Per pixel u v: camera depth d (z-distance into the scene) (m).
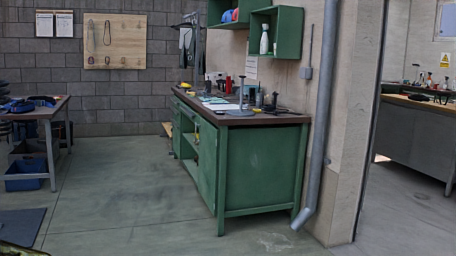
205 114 2.282
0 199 2.467
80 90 4.284
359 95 1.916
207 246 2.100
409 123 3.423
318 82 2.016
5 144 3.897
